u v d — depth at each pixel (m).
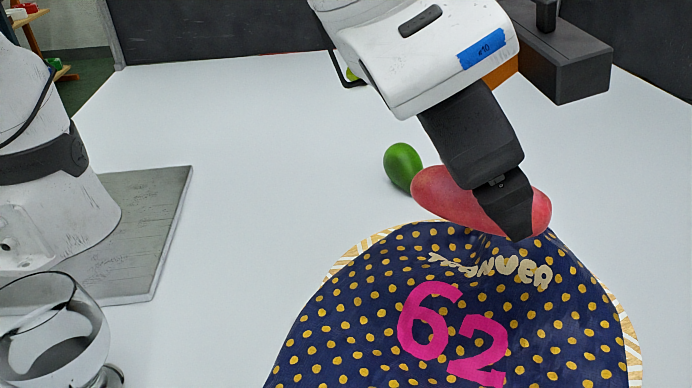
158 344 0.464
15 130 0.489
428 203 0.378
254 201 0.673
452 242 0.483
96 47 3.903
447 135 0.273
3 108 0.473
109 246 0.579
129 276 0.531
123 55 1.244
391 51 0.214
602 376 0.374
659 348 0.434
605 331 0.407
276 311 0.494
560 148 0.763
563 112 0.879
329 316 0.439
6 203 0.512
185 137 0.864
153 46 1.243
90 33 3.842
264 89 1.057
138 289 0.512
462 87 0.206
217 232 0.615
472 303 0.406
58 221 0.545
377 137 0.827
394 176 0.661
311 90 1.038
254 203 0.669
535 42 0.258
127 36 1.220
